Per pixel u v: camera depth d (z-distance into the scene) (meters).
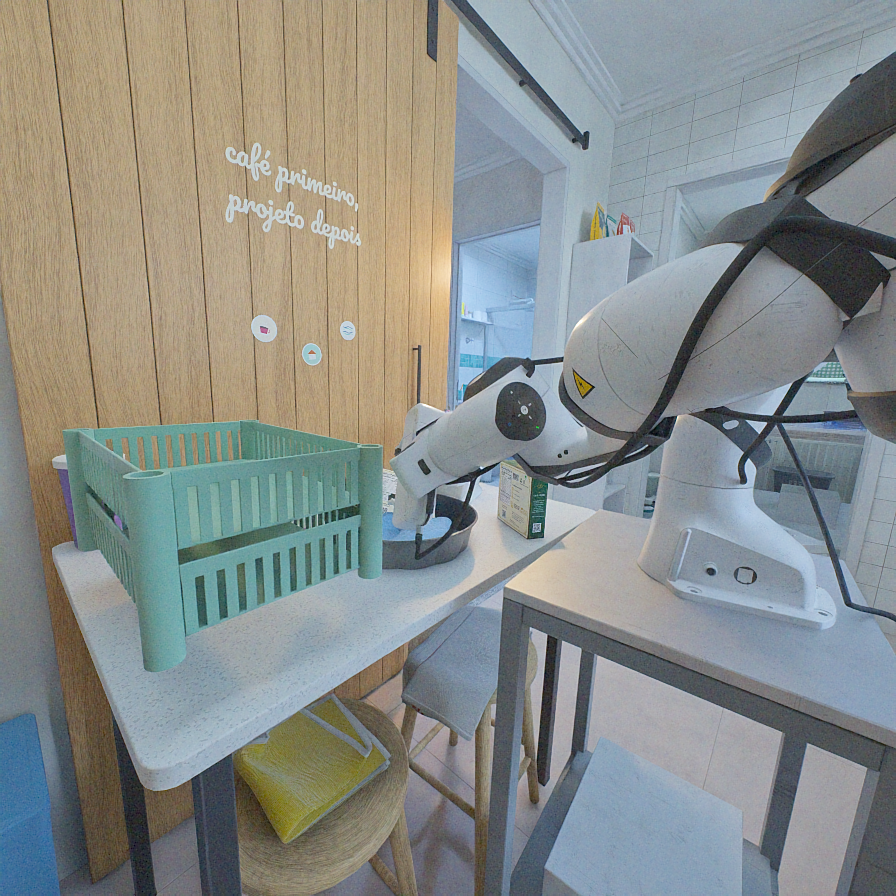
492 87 1.496
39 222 0.645
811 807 1.045
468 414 0.470
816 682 0.374
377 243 1.131
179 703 0.369
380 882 0.860
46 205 0.648
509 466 0.836
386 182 1.125
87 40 0.656
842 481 3.601
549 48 1.729
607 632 0.454
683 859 0.642
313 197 0.975
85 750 0.789
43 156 0.638
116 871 0.864
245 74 0.831
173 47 0.739
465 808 0.849
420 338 1.306
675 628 0.450
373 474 0.435
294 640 0.462
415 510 0.576
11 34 0.597
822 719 0.350
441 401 1.425
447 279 1.361
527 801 1.036
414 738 1.206
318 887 0.498
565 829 0.680
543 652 1.609
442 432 0.518
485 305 4.787
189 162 0.781
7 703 0.747
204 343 0.844
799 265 0.208
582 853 0.646
